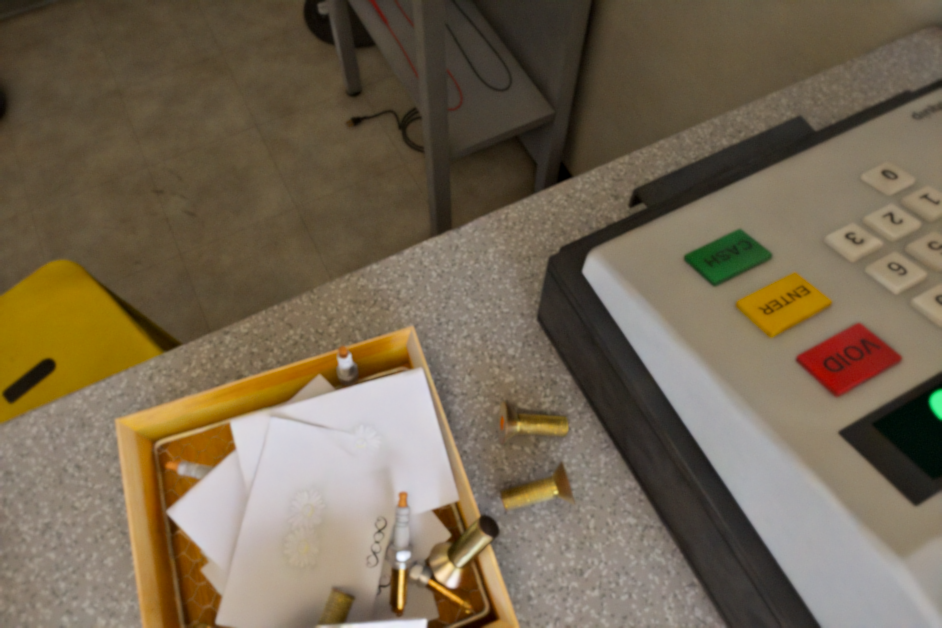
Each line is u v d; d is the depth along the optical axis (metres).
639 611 0.452
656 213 0.473
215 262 1.673
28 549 0.468
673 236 0.421
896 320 0.356
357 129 1.861
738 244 0.403
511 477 0.492
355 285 0.561
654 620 0.450
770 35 0.920
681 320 0.377
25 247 1.690
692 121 1.153
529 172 1.798
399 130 1.860
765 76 0.960
